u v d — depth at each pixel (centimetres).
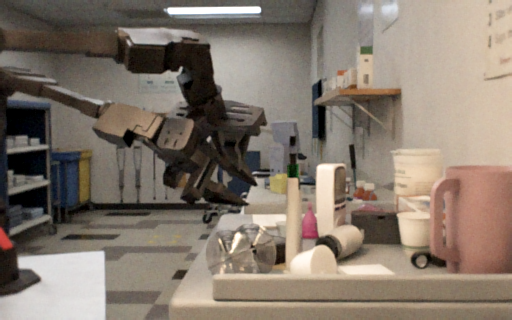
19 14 694.1
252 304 74.3
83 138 811.0
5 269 109.6
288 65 796.7
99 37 68.0
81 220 727.7
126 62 69.0
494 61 118.1
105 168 812.4
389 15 231.9
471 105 134.3
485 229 79.3
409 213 100.5
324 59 560.8
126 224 696.8
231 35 796.8
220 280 74.2
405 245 96.5
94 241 598.2
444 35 155.8
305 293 74.0
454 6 146.8
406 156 127.9
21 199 635.4
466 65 137.7
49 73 784.1
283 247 92.6
